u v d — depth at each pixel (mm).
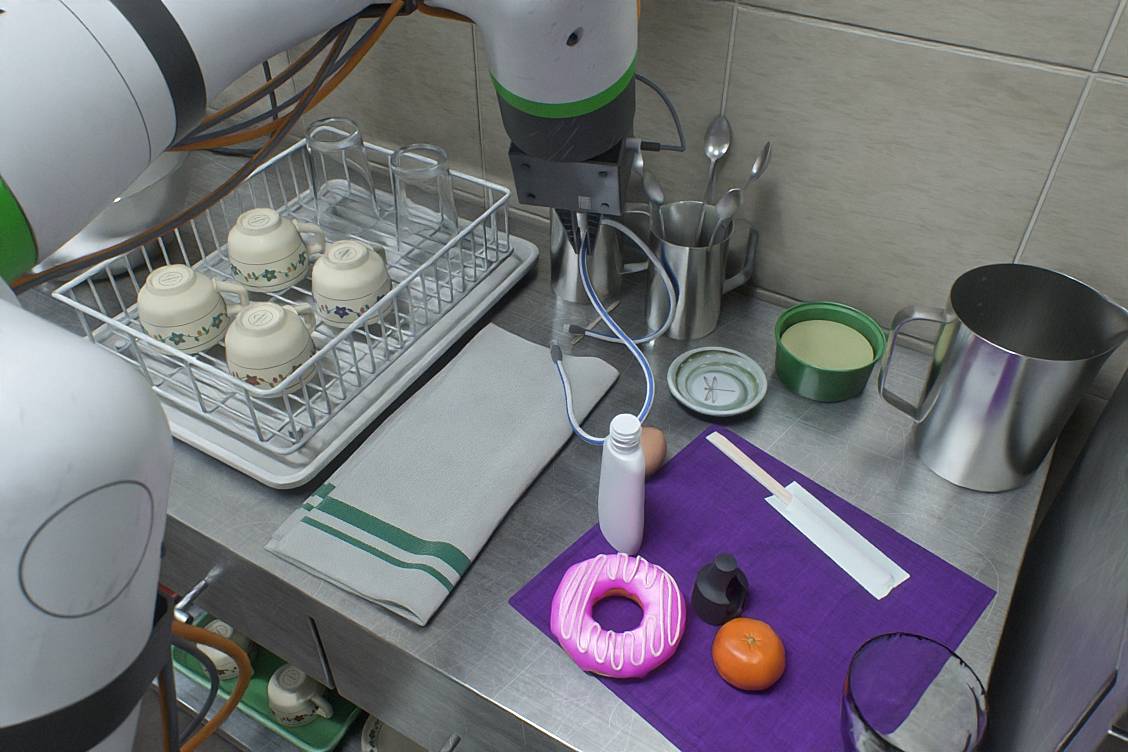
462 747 788
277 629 863
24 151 394
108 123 425
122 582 285
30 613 261
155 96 447
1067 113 759
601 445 869
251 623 893
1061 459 953
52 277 453
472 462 846
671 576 758
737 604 730
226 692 1370
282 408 908
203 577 887
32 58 397
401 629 726
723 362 933
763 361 953
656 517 804
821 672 694
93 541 268
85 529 264
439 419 886
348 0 548
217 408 877
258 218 992
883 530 791
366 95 1171
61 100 405
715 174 970
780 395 916
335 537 784
